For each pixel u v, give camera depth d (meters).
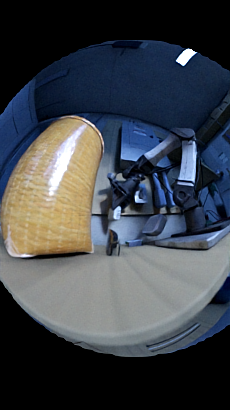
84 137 0.149
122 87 0.654
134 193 0.456
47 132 0.083
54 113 0.661
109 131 0.748
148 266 0.086
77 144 0.130
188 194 0.206
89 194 0.170
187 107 0.922
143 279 0.055
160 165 0.553
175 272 0.056
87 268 0.073
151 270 0.073
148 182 0.586
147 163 0.371
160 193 0.488
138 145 0.581
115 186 0.351
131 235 0.429
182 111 1.043
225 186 1.004
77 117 0.135
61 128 0.102
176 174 0.745
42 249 0.052
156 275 0.059
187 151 0.251
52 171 0.085
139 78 0.490
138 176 0.384
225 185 1.003
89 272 0.063
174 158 0.804
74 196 0.119
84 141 0.149
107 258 0.130
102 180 0.486
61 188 0.097
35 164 0.063
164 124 1.419
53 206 0.080
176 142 0.307
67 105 0.664
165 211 0.533
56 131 0.095
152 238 0.454
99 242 0.365
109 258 0.131
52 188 0.083
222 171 1.039
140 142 0.611
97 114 0.999
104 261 0.111
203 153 1.419
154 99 0.896
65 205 0.099
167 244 0.190
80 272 0.058
